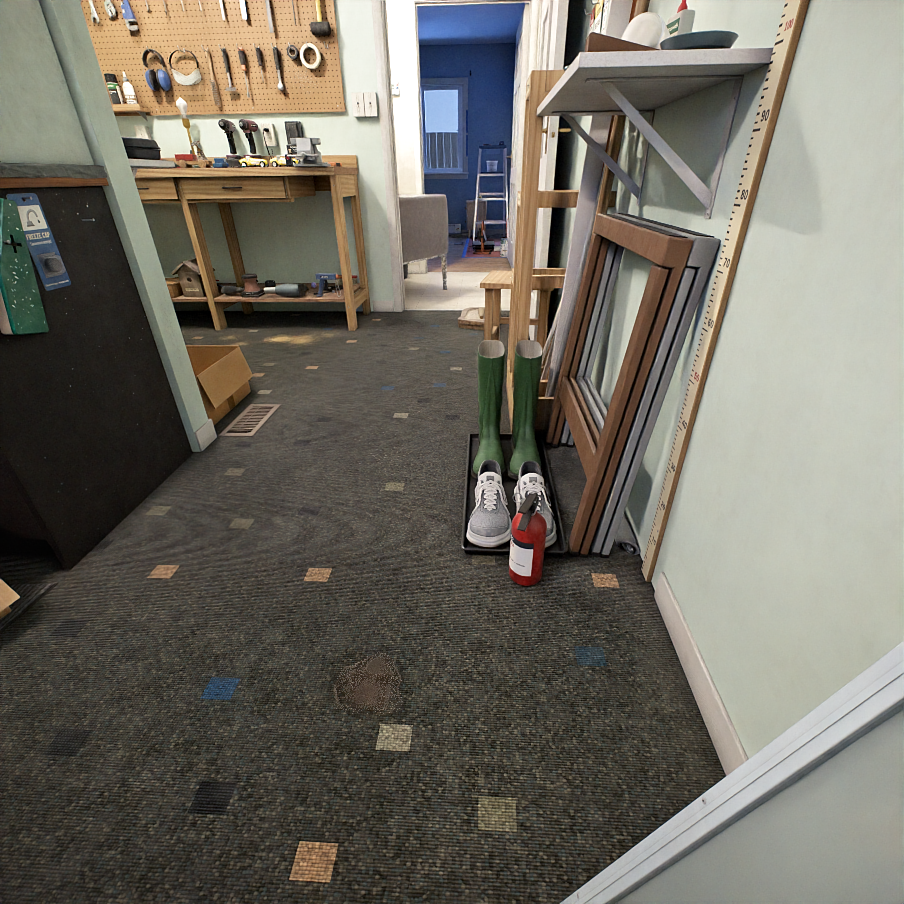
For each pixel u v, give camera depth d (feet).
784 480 2.100
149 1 8.567
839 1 1.822
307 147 7.879
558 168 8.738
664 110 3.591
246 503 4.641
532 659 3.110
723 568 2.609
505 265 16.820
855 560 1.697
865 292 1.673
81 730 2.739
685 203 3.186
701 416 2.901
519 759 2.578
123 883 2.141
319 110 9.253
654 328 2.953
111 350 4.256
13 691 2.955
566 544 4.075
